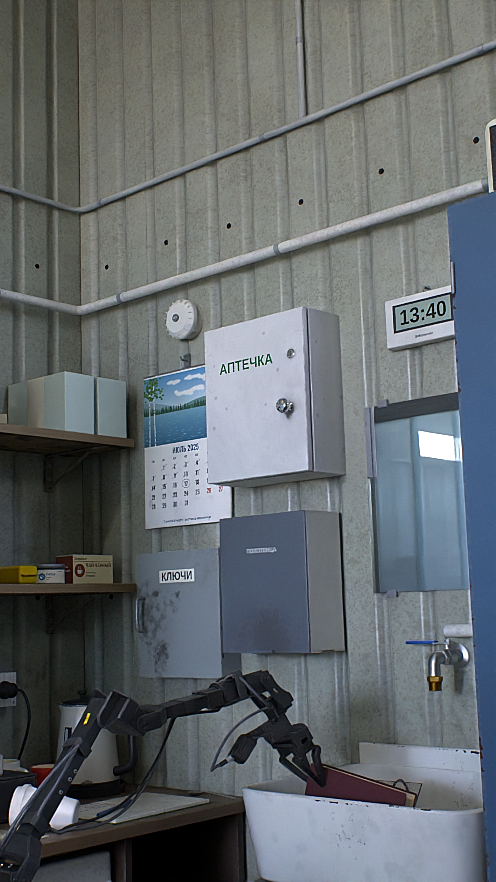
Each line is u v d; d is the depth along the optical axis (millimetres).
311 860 1945
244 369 2522
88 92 3210
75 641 2985
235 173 2781
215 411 2572
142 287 2901
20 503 2916
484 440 1696
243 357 2528
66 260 3125
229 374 2552
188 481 2776
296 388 2414
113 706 1826
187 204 2888
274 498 2601
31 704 2857
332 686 2441
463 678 2226
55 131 3157
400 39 2488
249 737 2020
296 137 2655
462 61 2357
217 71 2857
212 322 2792
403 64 2476
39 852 1688
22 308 2994
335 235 2490
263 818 2015
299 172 2638
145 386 2916
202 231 2842
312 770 2068
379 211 2412
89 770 2641
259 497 2648
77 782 2635
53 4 3214
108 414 2854
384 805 1842
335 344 2496
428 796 2223
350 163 2537
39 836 1712
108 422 2851
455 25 2378
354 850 1882
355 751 2385
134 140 3052
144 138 3024
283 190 2681
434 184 2378
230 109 2813
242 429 2510
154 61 3026
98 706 1822
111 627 2941
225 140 2815
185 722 2729
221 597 2601
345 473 2464
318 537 2407
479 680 1666
